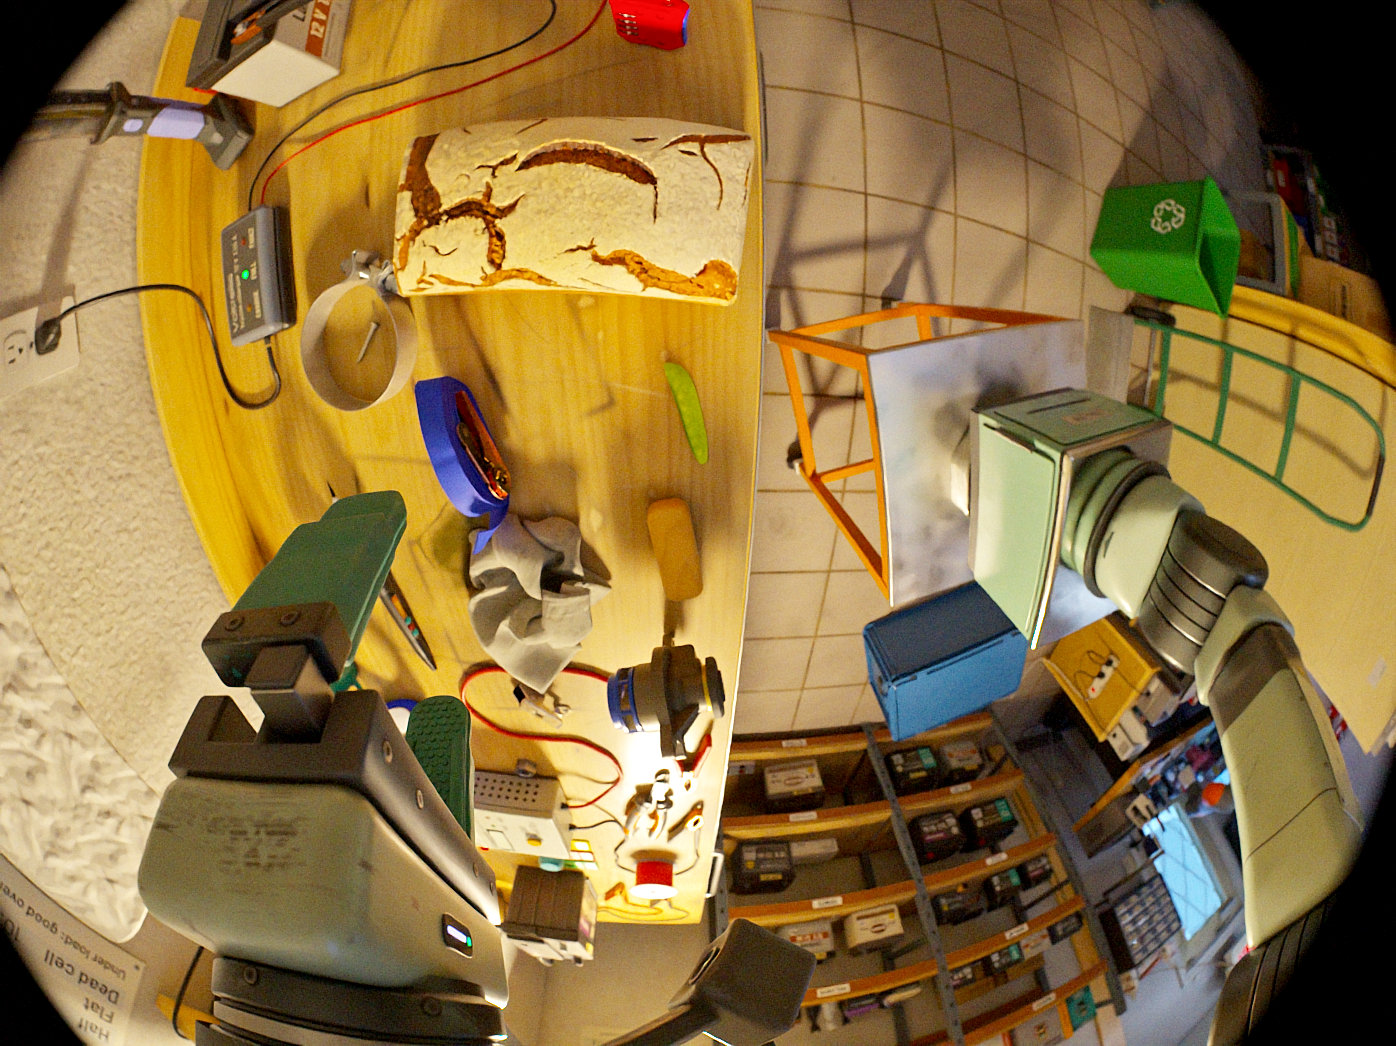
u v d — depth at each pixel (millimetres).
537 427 355
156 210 157
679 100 222
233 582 373
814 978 1229
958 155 778
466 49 184
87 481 172
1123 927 802
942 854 1400
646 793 632
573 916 741
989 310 616
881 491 593
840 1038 956
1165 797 1358
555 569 403
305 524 99
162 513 277
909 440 532
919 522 592
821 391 1183
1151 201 508
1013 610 444
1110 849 1271
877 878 1603
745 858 1491
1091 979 555
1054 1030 475
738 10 172
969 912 1217
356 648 81
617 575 427
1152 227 539
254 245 217
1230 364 493
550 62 200
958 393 494
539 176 192
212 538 341
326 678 65
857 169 853
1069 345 437
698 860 769
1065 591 364
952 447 533
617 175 194
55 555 134
